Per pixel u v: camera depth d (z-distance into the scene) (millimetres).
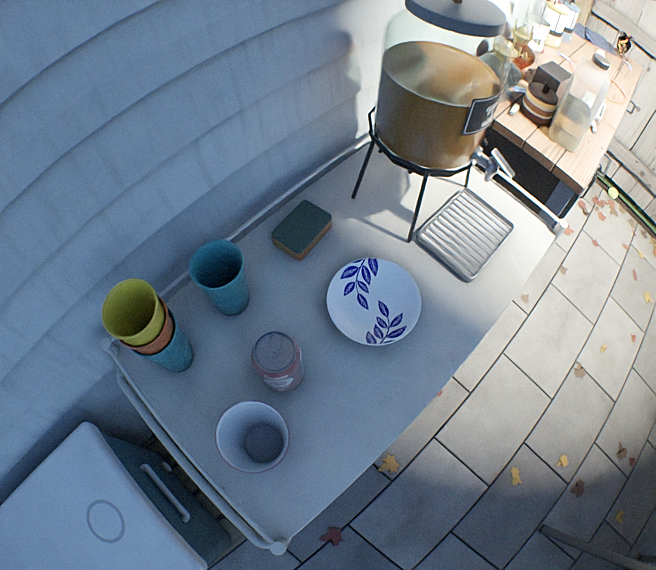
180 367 609
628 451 1294
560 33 980
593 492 1238
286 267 711
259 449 580
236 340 656
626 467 1263
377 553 1211
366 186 786
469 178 799
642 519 1133
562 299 1616
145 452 882
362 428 595
